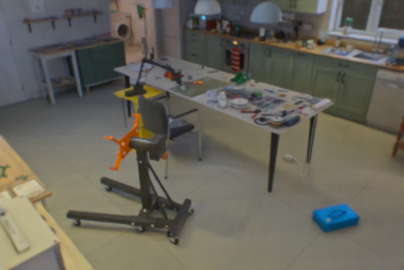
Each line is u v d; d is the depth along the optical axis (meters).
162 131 3.491
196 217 3.062
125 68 4.726
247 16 6.194
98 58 5.807
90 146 4.266
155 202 3.045
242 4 6.188
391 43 4.574
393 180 3.527
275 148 3.138
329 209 2.992
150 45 7.810
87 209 3.182
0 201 2.152
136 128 2.768
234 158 3.960
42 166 3.864
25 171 2.467
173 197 3.325
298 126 4.690
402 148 3.792
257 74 5.753
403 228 2.902
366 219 3.008
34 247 1.294
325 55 4.722
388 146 4.160
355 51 4.864
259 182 3.528
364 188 3.411
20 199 1.557
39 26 5.453
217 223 2.989
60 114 5.174
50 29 5.588
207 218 3.048
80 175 3.690
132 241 2.811
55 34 5.672
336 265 2.563
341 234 2.849
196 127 4.707
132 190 3.197
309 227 2.928
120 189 3.279
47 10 5.458
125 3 8.955
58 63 5.870
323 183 3.497
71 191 3.435
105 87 6.252
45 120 4.986
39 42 5.535
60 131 4.655
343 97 4.758
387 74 4.210
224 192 3.385
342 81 4.672
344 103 4.777
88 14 5.803
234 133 4.529
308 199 3.268
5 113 5.238
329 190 3.390
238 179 3.582
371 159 3.899
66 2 5.625
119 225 2.984
